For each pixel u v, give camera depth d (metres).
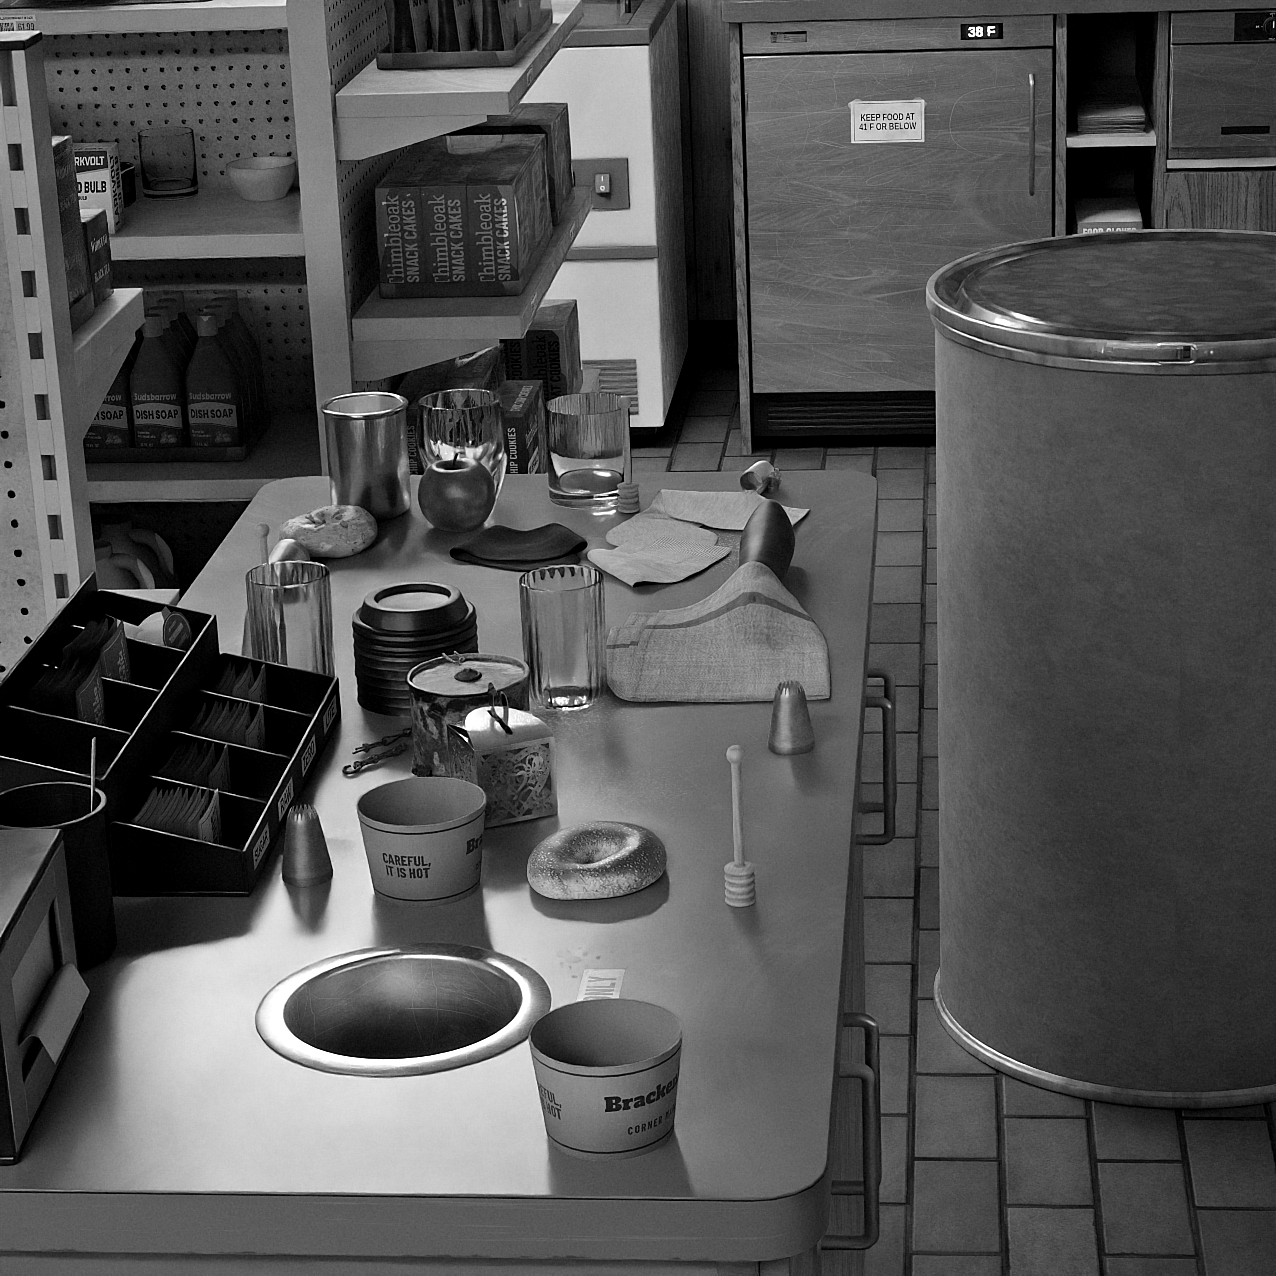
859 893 2.998
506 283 4.234
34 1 4.266
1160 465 3.328
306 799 2.258
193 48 4.485
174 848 2.090
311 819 2.104
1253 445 3.315
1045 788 3.513
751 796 2.230
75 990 1.856
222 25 4.174
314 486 3.020
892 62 5.916
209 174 4.545
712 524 2.838
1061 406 3.353
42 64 2.458
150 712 2.198
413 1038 2.015
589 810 2.217
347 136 4.077
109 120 4.532
